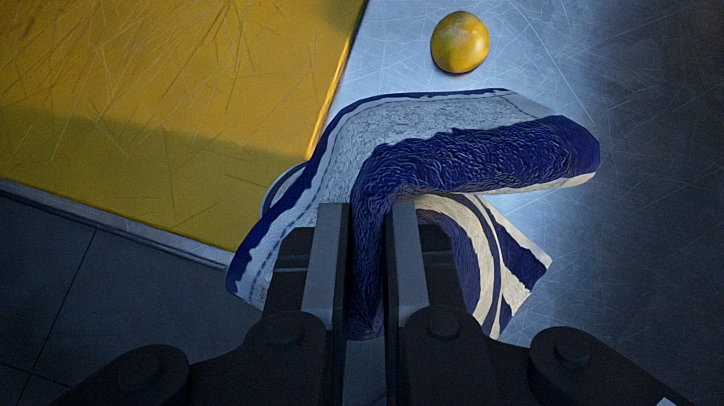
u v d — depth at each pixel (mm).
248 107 476
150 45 485
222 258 463
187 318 1263
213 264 548
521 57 522
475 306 264
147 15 491
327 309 91
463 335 85
